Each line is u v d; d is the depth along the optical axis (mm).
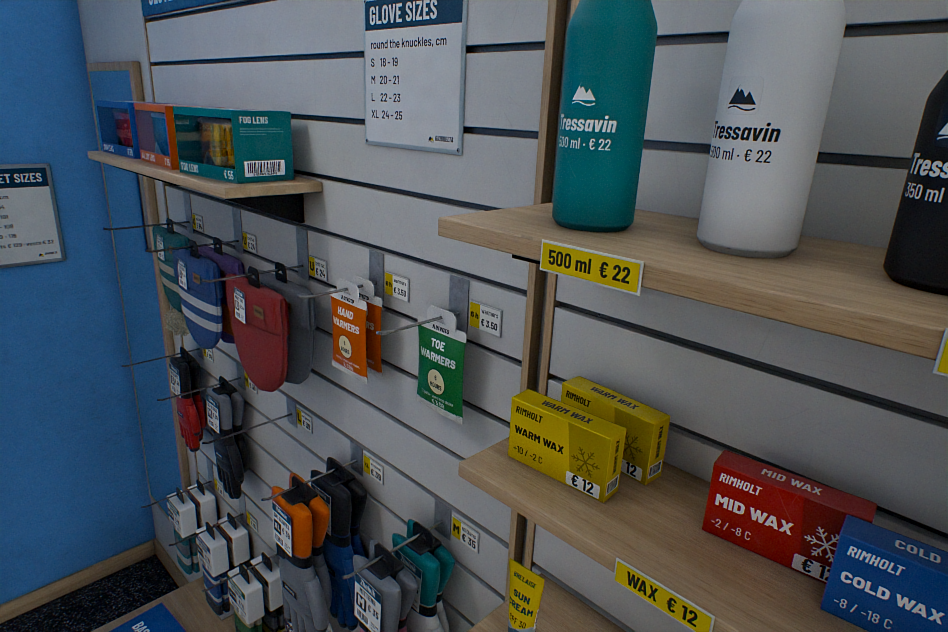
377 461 1149
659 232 535
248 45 1188
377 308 996
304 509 1077
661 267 416
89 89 2005
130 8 1627
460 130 824
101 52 1860
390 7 874
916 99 476
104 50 1837
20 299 2015
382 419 1109
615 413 664
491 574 970
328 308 1168
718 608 494
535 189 753
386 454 1122
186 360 1661
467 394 926
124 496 2423
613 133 495
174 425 2003
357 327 987
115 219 2018
